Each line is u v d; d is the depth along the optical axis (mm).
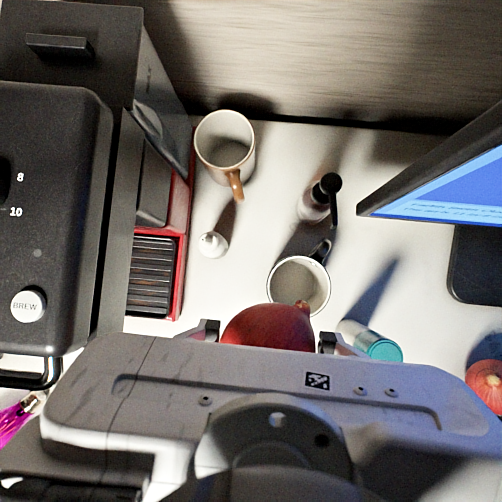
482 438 118
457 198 280
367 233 492
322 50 370
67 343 208
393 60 376
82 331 223
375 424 117
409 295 485
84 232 215
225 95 486
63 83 267
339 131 502
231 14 330
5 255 205
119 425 119
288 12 321
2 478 114
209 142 468
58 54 265
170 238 461
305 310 255
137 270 478
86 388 136
